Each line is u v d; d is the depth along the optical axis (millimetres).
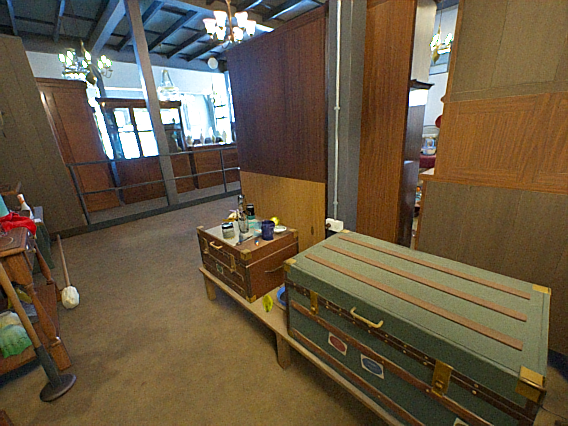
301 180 2080
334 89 1474
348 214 1689
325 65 1644
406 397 817
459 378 668
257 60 2078
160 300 2011
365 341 883
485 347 648
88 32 5193
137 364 1459
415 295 855
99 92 5997
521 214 1139
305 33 1684
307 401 1215
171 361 1467
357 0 1298
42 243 2503
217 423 1143
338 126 1521
